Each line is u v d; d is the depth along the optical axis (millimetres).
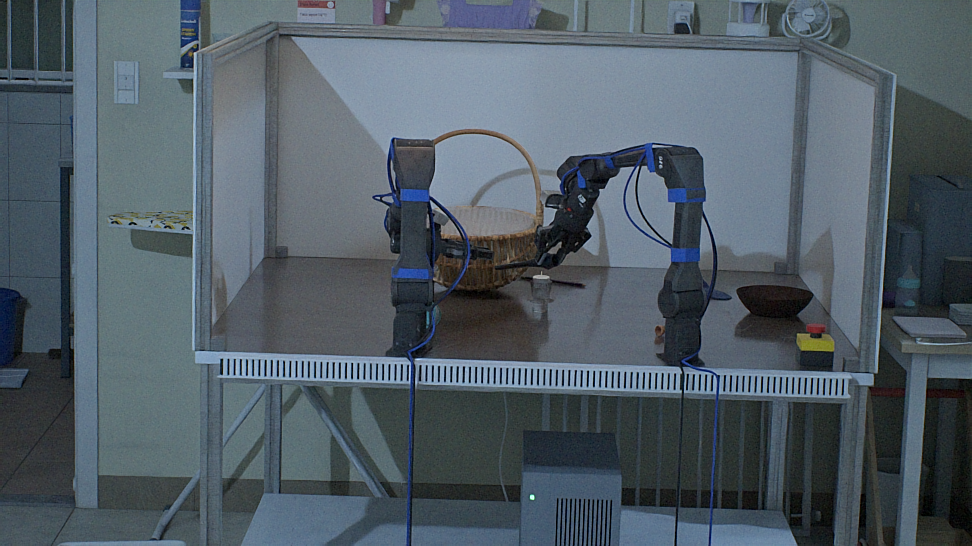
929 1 5672
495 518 5122
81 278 5759
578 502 4514
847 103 4511
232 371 4071
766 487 5283
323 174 5189
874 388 5524
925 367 4942
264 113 5118
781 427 5227
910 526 5010
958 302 5310
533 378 4062
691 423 5870
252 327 4337
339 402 5844
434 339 4272
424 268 4112
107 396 5831
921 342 4912
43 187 7755
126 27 5652
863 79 4142
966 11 5679
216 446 4139
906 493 4996
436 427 5861
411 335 4100
